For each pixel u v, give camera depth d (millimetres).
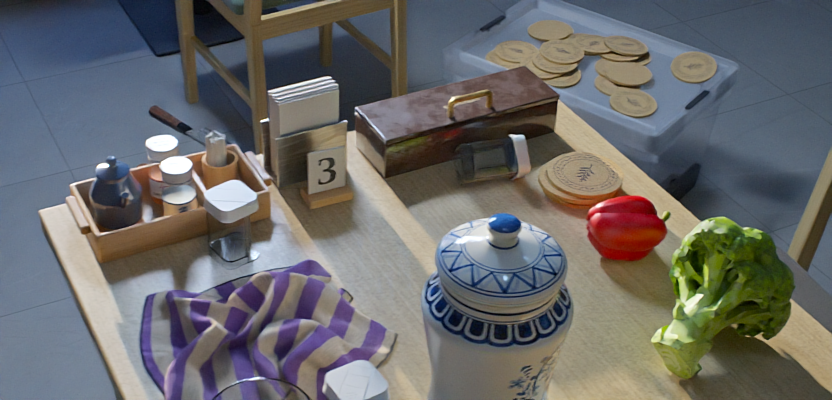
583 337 1376
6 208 2756
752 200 2857
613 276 1465
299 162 1587
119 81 3220
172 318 1367
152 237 1473
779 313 1319
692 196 2863
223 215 1409
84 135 3006
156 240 1478
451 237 1076
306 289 1378
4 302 2496
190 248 1487
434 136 1619
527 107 1668
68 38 3402
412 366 1330
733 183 2911
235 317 1358
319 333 1313
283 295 1370
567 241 1518
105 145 2973
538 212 1566
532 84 1706
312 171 1546
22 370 2338
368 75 3280
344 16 2785
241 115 3100
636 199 1466
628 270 1475
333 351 1301
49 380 2319
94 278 1437
